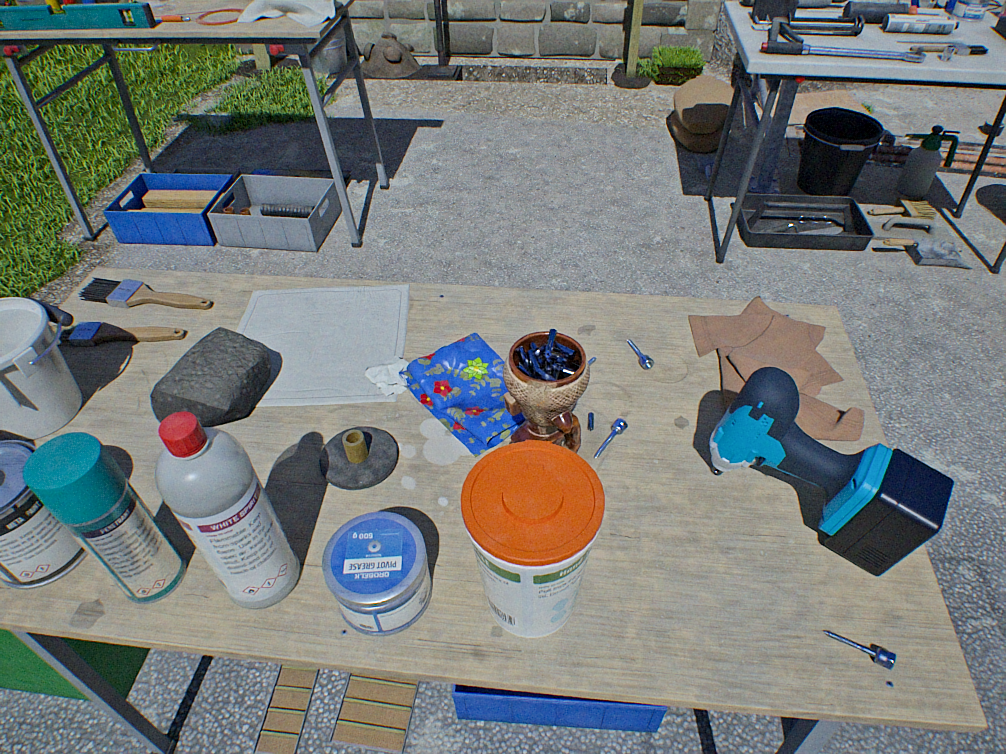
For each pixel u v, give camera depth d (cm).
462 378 88.1
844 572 68.4
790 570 68.7
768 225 259.3
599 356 92.1
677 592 67.3
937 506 60.8
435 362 88.9
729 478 77.2
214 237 255.6
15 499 62.2
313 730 132.5
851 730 130.4
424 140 317.1
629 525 73.0
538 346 67.1
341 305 100.9
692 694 60.2
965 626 144.8
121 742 131.0
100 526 57.7
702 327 95.7
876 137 252.5
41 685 131.5
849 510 64.3
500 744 130.2
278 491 77.0
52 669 122.7
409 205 274.9
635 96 349.9
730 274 237.7
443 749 129.7
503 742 130.5
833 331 95.0
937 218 262.4
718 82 307.0
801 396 84.1
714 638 63.8
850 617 64.9
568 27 377.6
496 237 256.9
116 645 132.9
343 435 76.7
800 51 187.4
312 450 81.2
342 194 238.0
